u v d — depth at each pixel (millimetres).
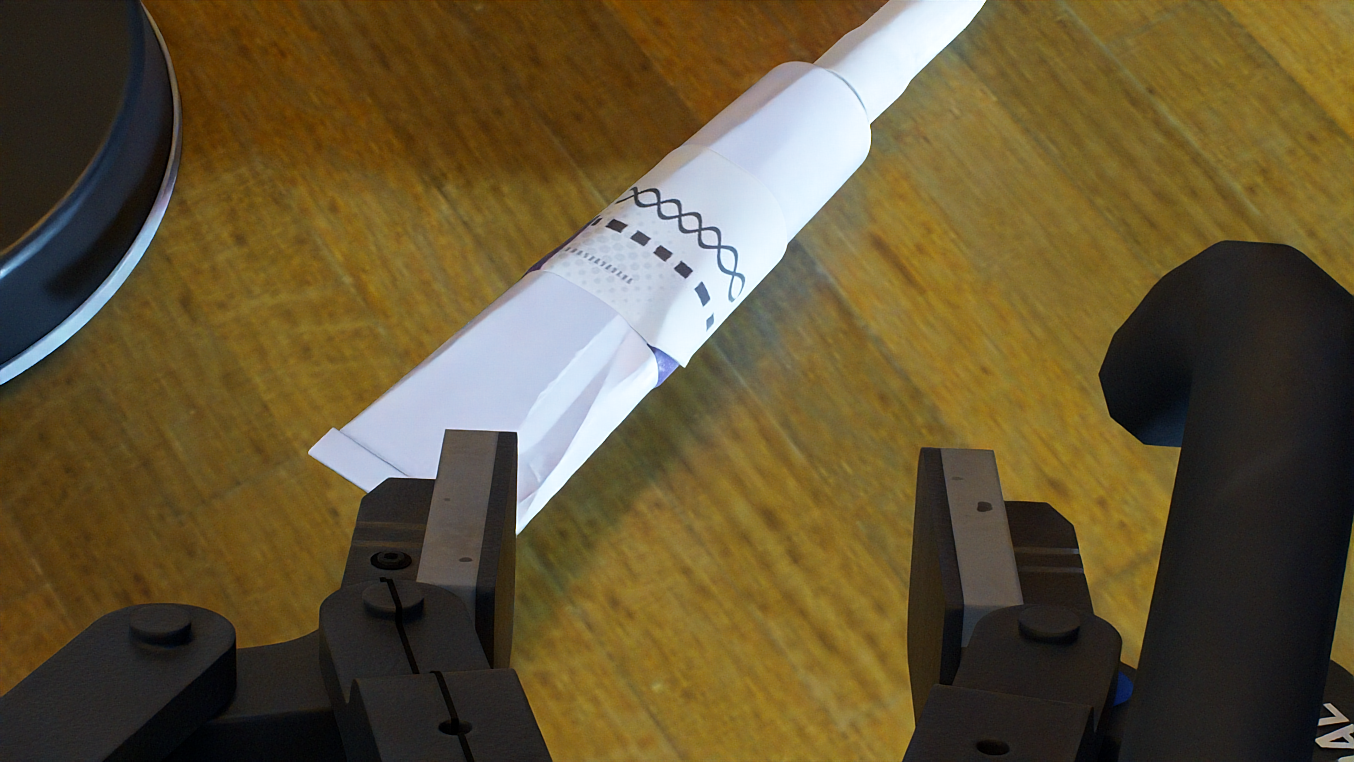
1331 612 98
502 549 295
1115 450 395
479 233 420
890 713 376
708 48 435
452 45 438
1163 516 390
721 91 431
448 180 425
